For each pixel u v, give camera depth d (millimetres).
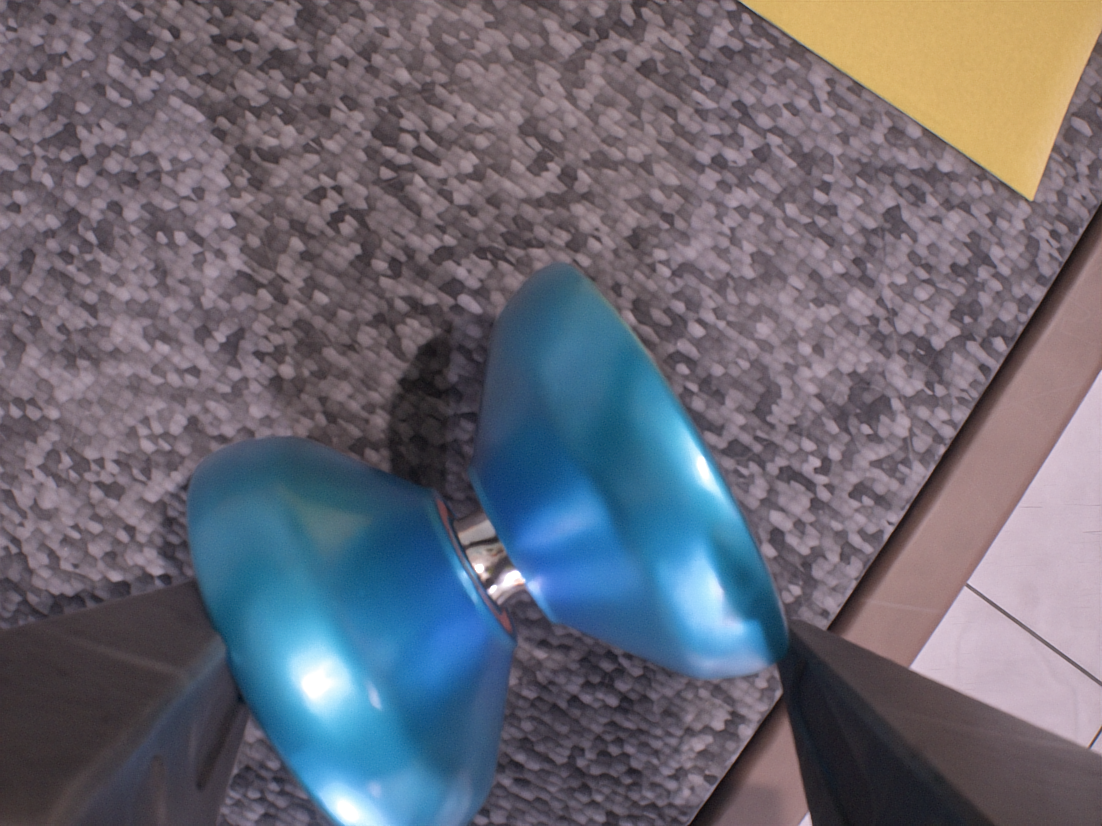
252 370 134
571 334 88
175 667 72
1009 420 140
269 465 94
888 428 139
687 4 136
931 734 77
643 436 82
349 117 133
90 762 54
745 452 138
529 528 94
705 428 138
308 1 133
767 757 139
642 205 136
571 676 138
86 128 131
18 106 130
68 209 131
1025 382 140
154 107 132
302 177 133
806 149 138
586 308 89
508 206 135
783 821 140
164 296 133
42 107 131
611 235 136
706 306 137
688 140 136
